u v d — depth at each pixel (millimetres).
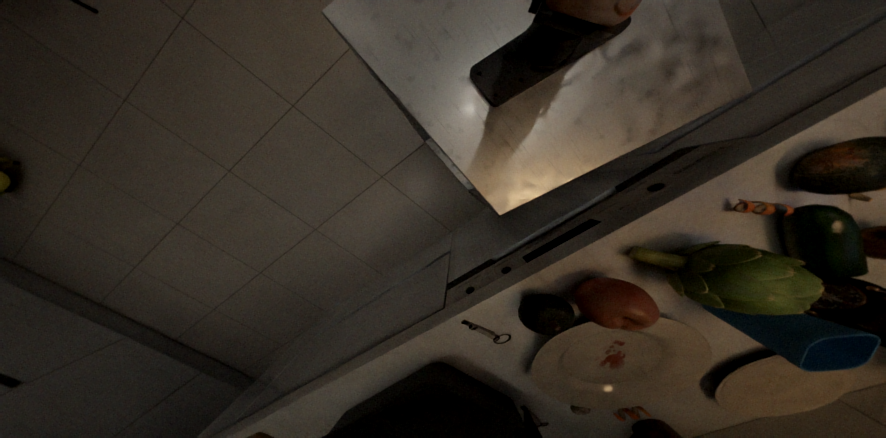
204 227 1258
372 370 370
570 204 466
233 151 1098
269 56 947
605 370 347
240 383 1664
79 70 986
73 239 1311
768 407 360
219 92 1003
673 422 399
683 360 320
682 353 315
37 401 1084
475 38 269
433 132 309
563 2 142
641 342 323
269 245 1289
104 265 1374
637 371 345
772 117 301
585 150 312
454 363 359
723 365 344
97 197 1208
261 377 839
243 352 1628
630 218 270
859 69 277
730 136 323
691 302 302
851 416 340
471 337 337
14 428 1003
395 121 1028
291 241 1275
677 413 390
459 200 1158
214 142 1085
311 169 1120
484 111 298
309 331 1084
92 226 1275
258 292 1419
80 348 1284
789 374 339
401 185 1138
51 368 1176
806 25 544
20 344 1170
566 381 347
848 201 246
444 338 339
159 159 1123
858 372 342
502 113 298
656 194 281
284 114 1031
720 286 208
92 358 1285
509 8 258
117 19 915
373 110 1013
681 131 448
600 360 339
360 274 1346
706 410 385
